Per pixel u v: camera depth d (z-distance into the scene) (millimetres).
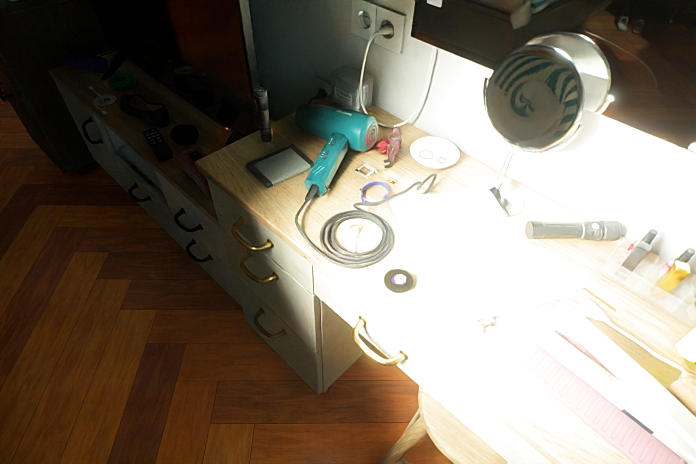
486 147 956
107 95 1560
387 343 769
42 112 1770
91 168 2066
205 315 1556
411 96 1031
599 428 588
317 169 877
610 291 746
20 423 1289
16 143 2193
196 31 1149
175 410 1329
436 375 702
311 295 905
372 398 1372
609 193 815
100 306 1568
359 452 1264
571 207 886
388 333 745
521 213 870
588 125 777
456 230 832
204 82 1271
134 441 1265
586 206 861
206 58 1187
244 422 1311
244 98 1154
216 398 1357
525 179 928
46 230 1806
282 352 1314
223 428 1297
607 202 827
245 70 1078
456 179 935
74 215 1868
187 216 1351
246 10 974
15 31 1567
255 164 933
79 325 1514
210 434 1285
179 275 1671
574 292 743
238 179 913
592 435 584
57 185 1993
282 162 940
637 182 769
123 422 1300
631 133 734
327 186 877
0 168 2060
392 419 1330
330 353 1155
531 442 586
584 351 663
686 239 760
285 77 1349
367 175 923
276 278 990
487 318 699
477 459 846
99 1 1516
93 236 1791
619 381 617
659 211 768
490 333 684
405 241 810
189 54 1245
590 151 799
